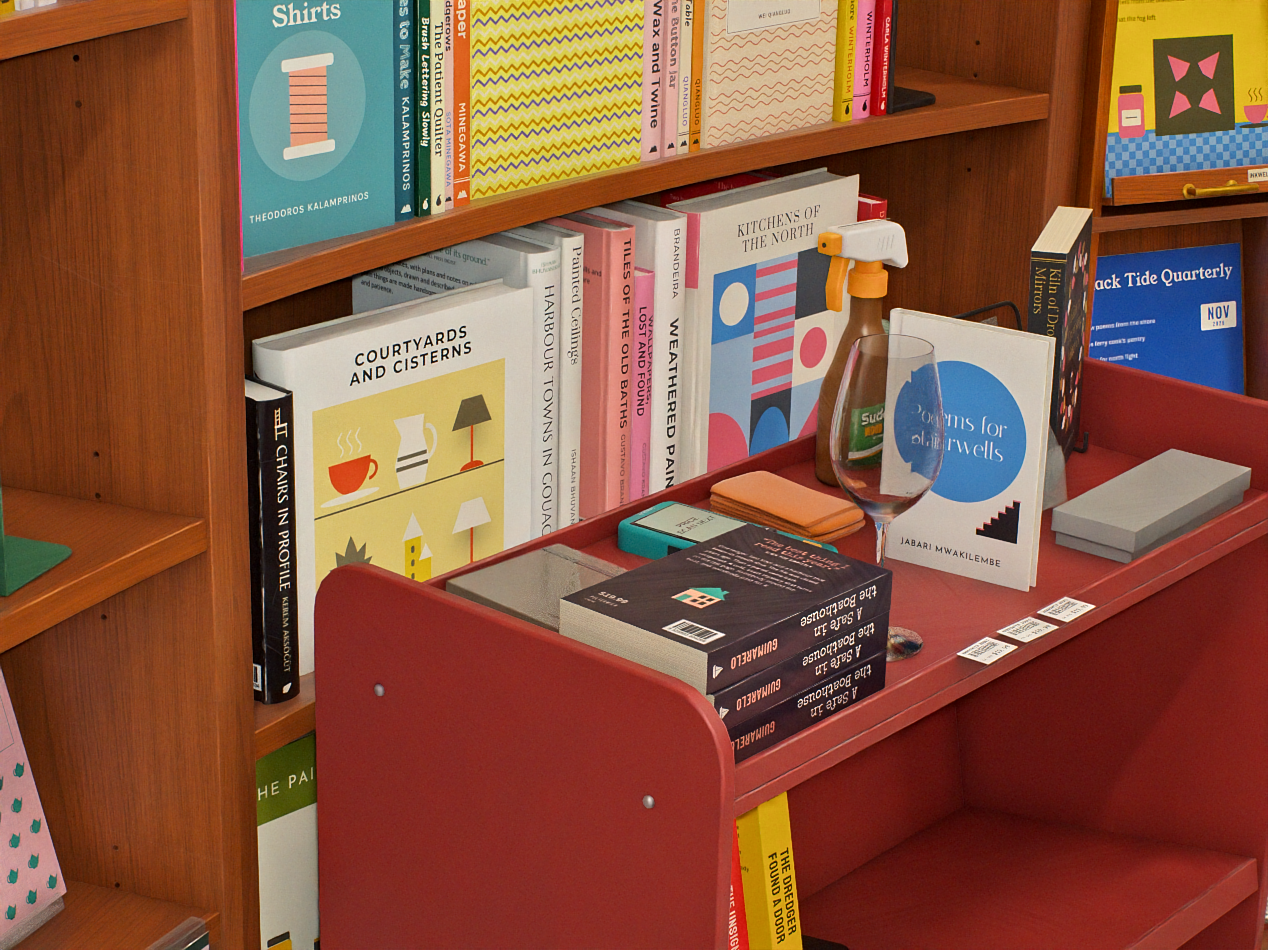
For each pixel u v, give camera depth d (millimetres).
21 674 2002
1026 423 1988
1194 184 2624
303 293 2382
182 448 1886
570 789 1756
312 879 2159
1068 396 2265
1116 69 2597
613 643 1737
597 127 2196
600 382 2302
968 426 2016
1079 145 2604
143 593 1938
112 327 1874
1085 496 2144
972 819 2517
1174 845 2401
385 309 2116
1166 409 2299
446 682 1812
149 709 1970
